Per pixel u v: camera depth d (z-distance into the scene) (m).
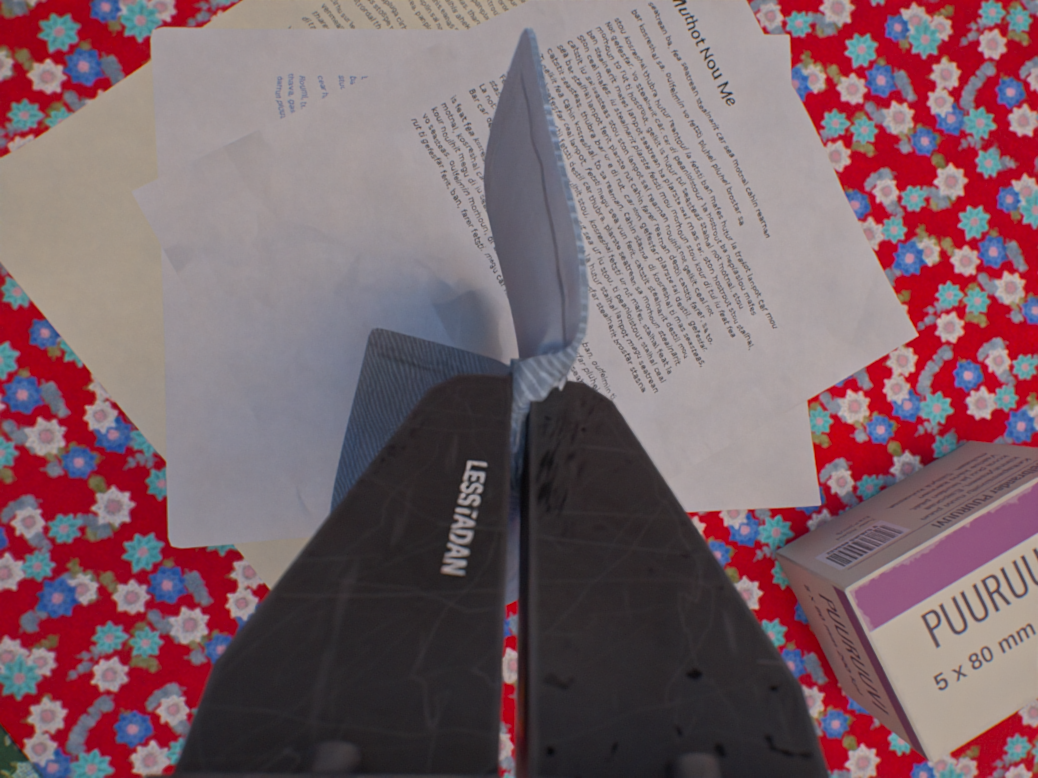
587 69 0.304
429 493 0.103
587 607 0.091
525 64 0.131
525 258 0.138
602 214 0.303
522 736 0.084
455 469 0.108
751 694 0.084
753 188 0.312
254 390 0.287
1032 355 0.330
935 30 0.326
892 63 0.323
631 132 0.307
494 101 0.300
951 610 0.260
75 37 0.284
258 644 0.083
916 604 0.258
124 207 0.285
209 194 0.288
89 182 0.284
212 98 0.289
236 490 0.287
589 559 0.097
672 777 0.071
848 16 0.321
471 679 0.082
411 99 0.297
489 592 0.091
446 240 0.298
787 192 0.314
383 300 0.294
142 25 0.287
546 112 0.124
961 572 0.260
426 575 0.092
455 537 0.098
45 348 0.282
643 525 0.103
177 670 0.287
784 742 0.080
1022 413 0.329
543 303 0.127
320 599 0.088
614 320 0.305
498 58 0.301
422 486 0.104
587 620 0.089
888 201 0.322
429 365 0.169
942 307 0.325
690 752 0.078
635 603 0.092
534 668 0.084
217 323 0.288
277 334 0.290
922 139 0.325
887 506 0.302
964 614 0.260
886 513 0.297
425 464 0.108
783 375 0.314
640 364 0.306
